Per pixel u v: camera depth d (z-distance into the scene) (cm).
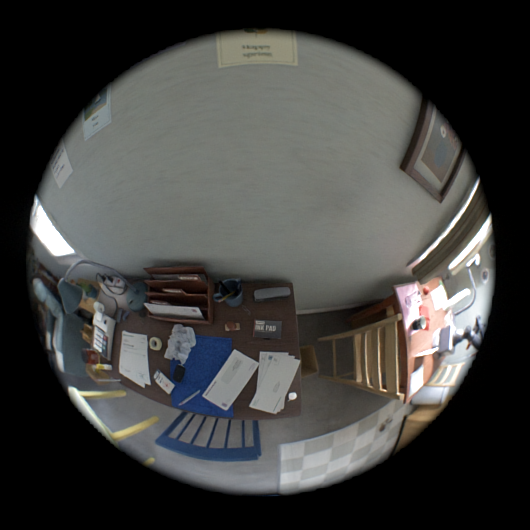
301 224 36.5
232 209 32.0
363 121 12.4
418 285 63.7
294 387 39.2
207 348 45.7
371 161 19.2
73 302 17.2
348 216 33.3
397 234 37.6
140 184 22.1
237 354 45.3
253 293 59.3
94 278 66.9
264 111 14.2
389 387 27.1
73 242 29.7
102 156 11.8
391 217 31.4
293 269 56.9
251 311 55.2
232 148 19.9
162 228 34.9
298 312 120.7
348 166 21.6
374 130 13.2
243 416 31.8
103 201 21.7
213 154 20.5
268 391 38.0
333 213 32.9
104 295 49.8
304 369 91.5
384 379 82.0
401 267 61.2
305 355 98.7
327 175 24.2
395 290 61.9
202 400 33.8
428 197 20.8
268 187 27.4
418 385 24.6
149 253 44.3
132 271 56.0
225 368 42.1
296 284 69.8
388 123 10.4
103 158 12.4
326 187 26.7
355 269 59.3
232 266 53.7
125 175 18.8
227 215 33.4
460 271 50.5
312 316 126.8
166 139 15.7
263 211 32.9
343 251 47.0
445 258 27.5
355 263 54.6
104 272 57.3
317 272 59.9
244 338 49.4
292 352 47.0
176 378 36.1
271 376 41.4
